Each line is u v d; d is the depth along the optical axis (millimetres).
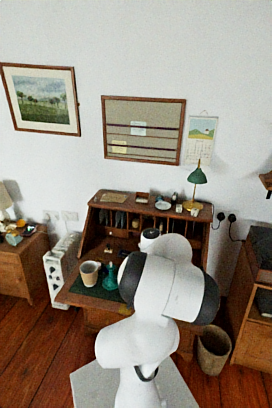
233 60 1258
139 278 465
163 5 1225
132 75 1393
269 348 1555
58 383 1592
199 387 1587
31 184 1925
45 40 1420
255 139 1401
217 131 1426
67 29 1368
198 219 1436
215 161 1509
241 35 1209
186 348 1665
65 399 1522
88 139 1636
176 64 1320
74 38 1379
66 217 1965
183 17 1227
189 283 468
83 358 1716
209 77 1313
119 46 1344
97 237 1699
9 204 1889
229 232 1680
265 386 1617
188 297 457
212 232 1749
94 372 954
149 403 787
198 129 1438
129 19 1281
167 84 1373
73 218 1978
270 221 1610
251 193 1551
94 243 1639
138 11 1258
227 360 1732
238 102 1335
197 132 1447
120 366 659
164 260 501
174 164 1559
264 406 1530
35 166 1837
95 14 1306
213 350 1760
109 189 1781
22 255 1800
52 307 2064
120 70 1396
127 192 1758
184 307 458
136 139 1544
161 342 469
